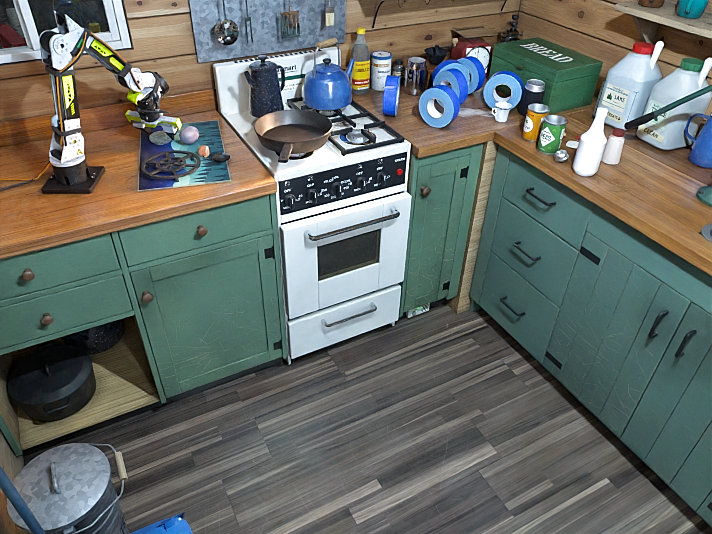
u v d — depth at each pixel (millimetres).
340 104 2084
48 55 1526
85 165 1676
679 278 1587
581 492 1916
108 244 1607
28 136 1901
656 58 1947
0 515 1543
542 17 2497
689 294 1573
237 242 1817
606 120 2107
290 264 1948
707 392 1609
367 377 2297
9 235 1485
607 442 2075
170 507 1845
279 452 2015
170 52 1987
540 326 2180
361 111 2188
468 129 2066
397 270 2234
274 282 1989
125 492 1883
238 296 1955
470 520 1831
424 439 2070
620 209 1662
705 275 1515
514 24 2469
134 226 1591
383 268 2188
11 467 1793
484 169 2150
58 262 1566
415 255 2269
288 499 1875
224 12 1926
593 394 2025
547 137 1885
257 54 2125
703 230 1566
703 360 1594
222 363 2101
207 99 2122
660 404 1770
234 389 2235
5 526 1556
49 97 1885
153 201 1632
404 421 2131
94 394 2064
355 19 2248
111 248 1619
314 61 2015
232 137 1974
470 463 1995
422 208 2136
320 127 1941
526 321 2248
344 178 1902
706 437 1654
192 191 1680
